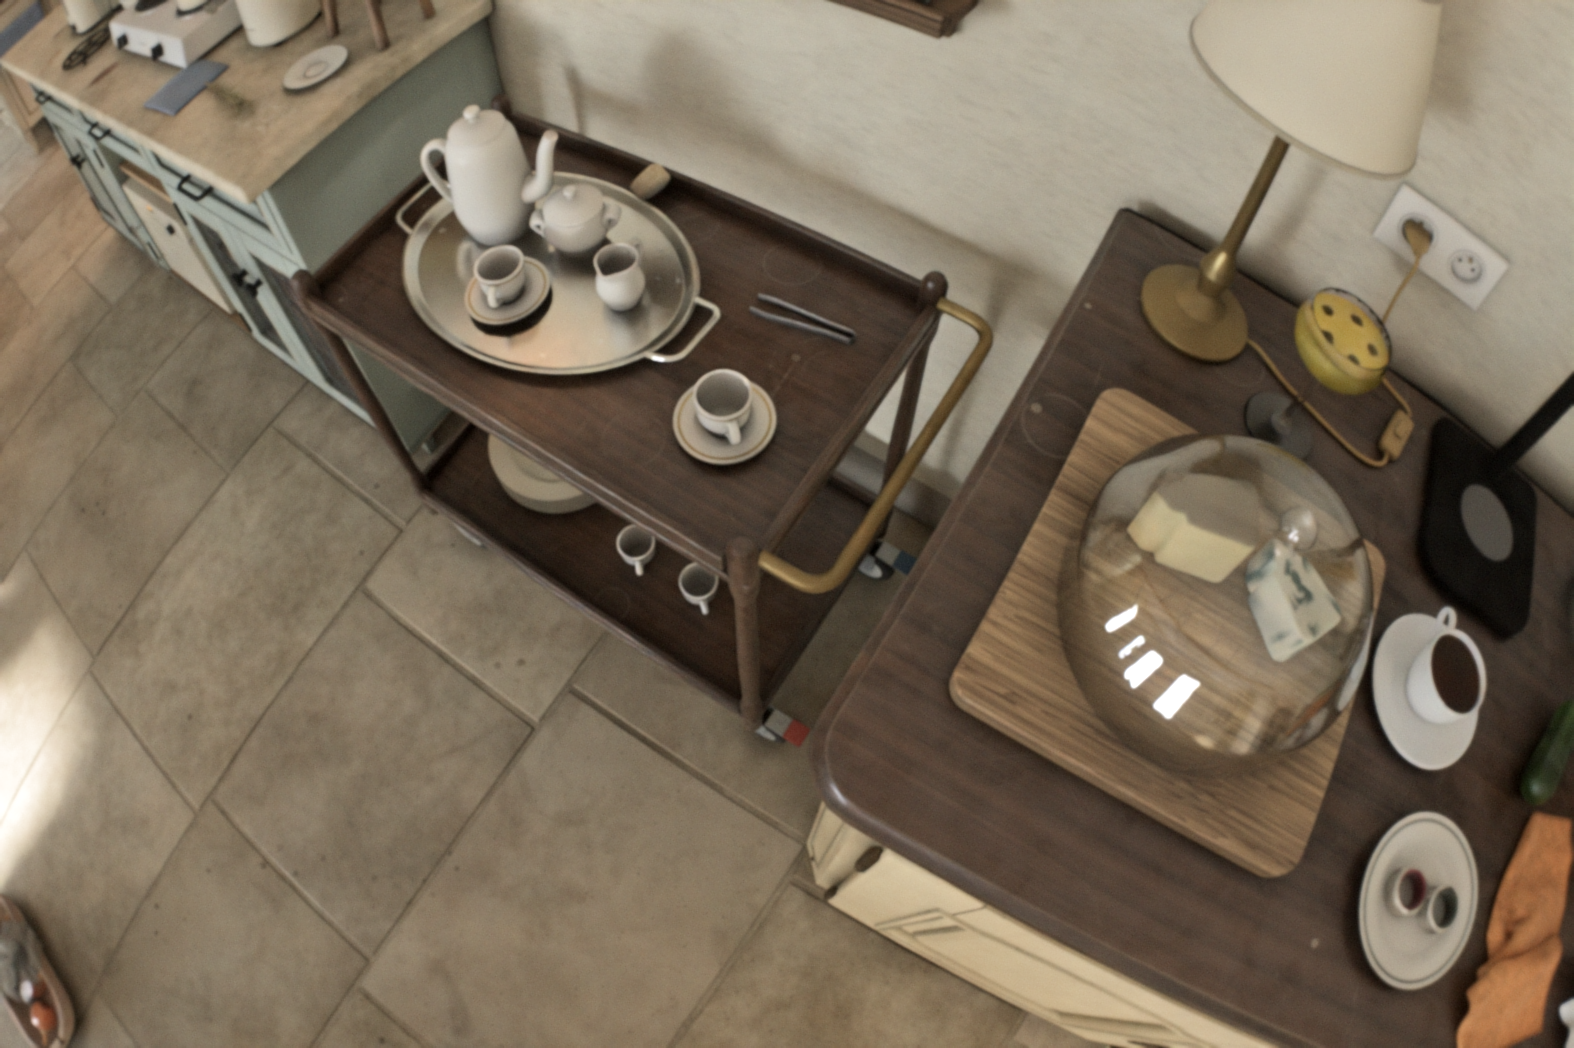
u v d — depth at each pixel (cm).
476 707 160.4
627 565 153.4
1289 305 85.1
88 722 152.6
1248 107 52.7
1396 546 71.7
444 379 100.9
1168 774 60.3
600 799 153.4
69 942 128.0
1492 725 62.8
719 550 91.3
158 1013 124.6
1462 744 60.9
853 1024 135.5
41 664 157.8
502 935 140.9
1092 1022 100.6
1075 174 95.2
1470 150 59.0
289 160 105.5
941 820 61.2
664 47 114.3
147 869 139.2
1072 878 59.0
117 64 125.2
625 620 148.8
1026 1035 133.7
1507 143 55.1
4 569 168.8
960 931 88.8
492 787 153.8
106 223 229.1
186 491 180.4
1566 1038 46.0
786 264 112.9
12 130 275.3
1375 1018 51.5
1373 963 52.5
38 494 179.5
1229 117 76.4
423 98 125.4
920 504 175.4
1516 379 72.6
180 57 115.9
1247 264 89.5
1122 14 74.5
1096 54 80.4
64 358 201.3
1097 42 79.1
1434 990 51.8
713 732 159.6
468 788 153.2
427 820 150.0
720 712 161.4
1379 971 52.1
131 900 135.4
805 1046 133.5
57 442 187.3
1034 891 58.7
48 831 139.3
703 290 110.7
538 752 156.9
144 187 166.6
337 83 111.0
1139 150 87.1
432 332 107.7
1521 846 55.9
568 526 156.6
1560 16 40.7
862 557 154.4
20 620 162.6
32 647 159.6
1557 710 61.2
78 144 165.3
